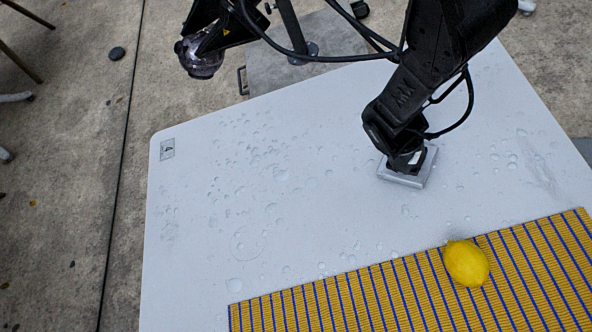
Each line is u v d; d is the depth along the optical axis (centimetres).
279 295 67.9
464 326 57.8
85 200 201.7
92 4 310.5
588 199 62.4
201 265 75.7
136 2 292.5
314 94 90.3
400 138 69.2
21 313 176.5
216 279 73.3
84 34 289.6
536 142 69.6
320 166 79.7
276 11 238.7
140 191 194.3
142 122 220.6
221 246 76.6
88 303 169.4
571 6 178.8
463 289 60.3
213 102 212.7
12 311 178.5
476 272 56.7
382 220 70.2
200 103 215.2
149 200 87.8
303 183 78.8
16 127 252.6
